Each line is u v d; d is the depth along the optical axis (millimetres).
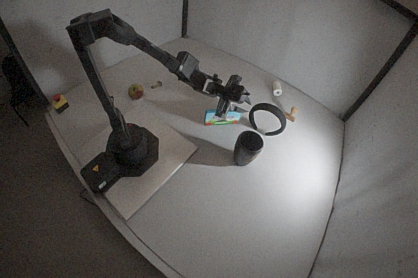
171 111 718
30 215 944
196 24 1106
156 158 551
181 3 989
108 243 1006
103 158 475
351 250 305
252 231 470
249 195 540
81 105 685
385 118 453
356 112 751
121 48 879
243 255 424
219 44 1121
